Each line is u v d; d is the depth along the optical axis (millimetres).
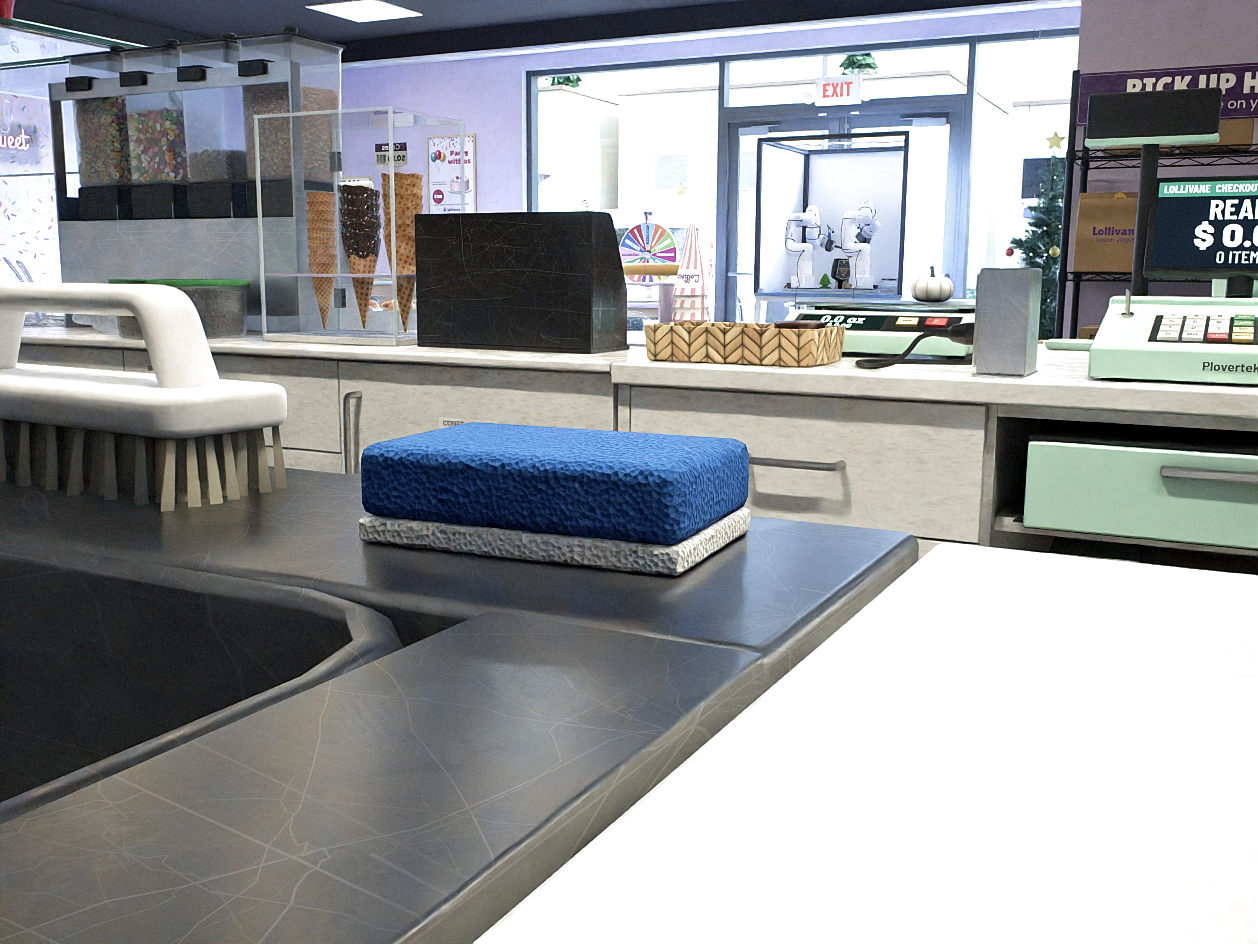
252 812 194
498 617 304
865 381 1489
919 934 159
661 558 344
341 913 163
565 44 9343
